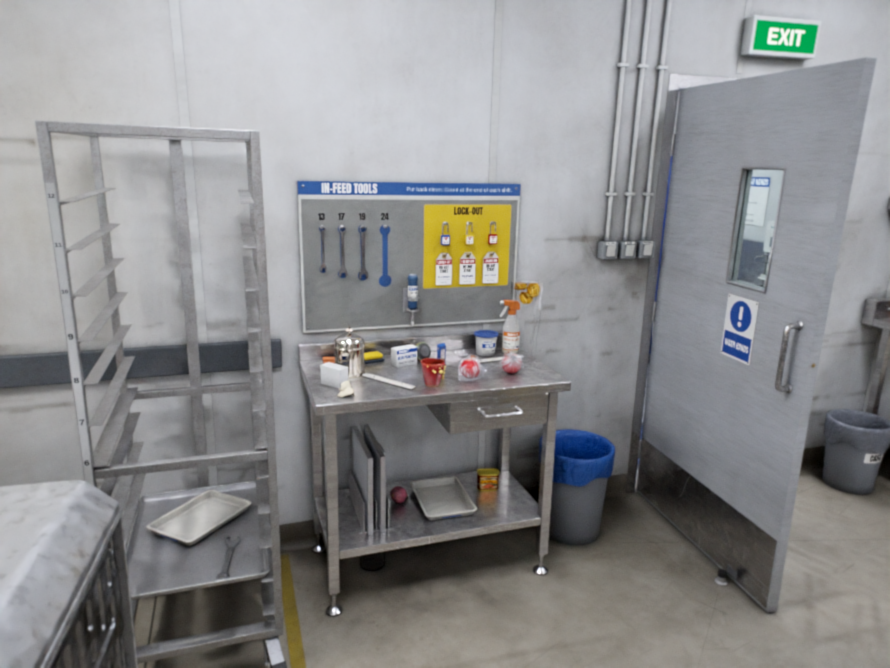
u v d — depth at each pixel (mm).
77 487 1524
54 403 2526
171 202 2476
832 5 3178
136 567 2220
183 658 2333
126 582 1657
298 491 2936
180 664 2306
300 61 2494
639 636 2488
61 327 2467
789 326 2380
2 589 1173
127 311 2523
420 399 2404
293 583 2737
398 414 2997
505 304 2893
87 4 2246
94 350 2509
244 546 2344
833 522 3323
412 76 2638
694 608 2652
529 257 3007
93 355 2502
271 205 2591
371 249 2746
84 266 2439
